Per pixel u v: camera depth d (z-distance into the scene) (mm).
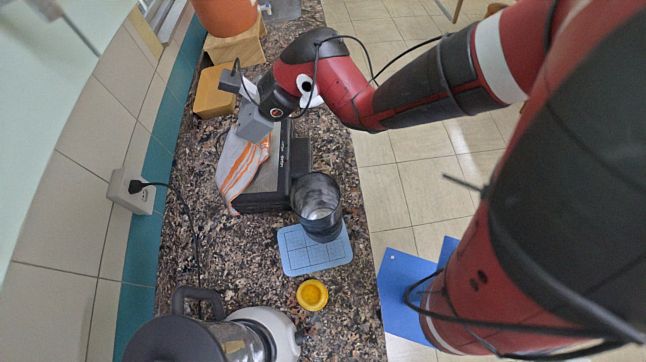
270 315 516
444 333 225
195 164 832
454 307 179
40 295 312
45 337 304
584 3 73
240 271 661
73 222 396
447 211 1570
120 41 551
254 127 508
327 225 542
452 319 144
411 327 1286
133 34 601
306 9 1196
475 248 132
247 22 885
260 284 641
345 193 729
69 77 145
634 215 51
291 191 532
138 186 515
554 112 70
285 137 708
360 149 1841
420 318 346
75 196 408
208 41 925
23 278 292
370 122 402
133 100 600
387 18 2562
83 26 155
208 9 785
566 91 66
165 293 600
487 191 112
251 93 499
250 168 641
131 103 592
